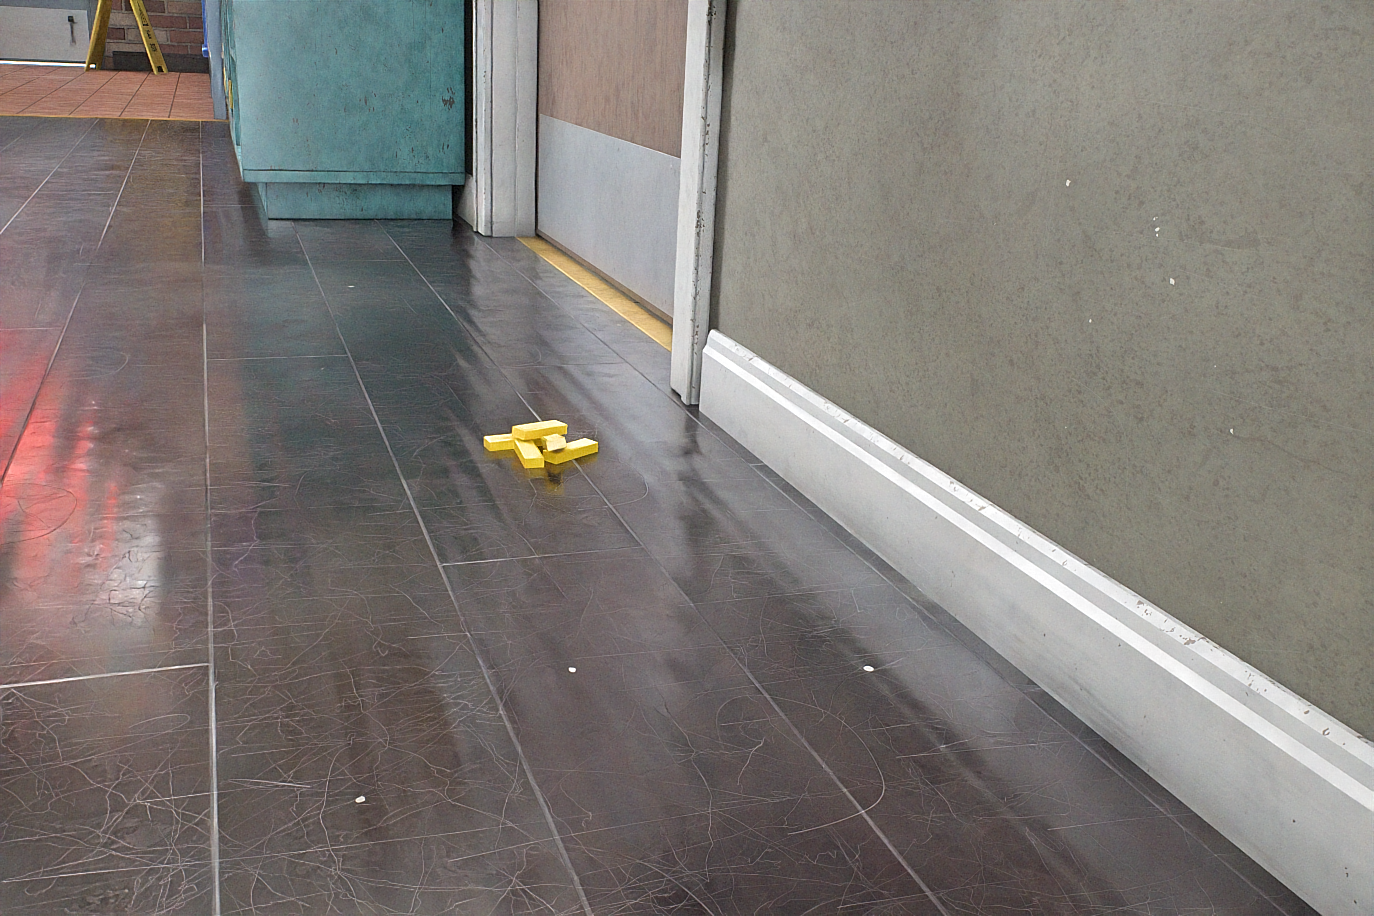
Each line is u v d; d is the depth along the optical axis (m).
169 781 0.639
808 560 0.953
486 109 2.229
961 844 0.624
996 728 0.732
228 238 2.136
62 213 2.290
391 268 1.960
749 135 1.182
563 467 1.123
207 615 0.815
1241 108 0.619
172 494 1.012
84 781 0.635
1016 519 0.816
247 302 1.682
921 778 0.678
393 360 1.440
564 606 0.855
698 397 1.331
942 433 0.896
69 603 0.820
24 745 0.663
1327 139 0.572
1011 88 0.794
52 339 1.448
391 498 1.029
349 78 2.297
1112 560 0.731
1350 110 0.560
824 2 1.023
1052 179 0.761
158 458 1.090
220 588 0.853
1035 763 0.699
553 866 0.591
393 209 2.425
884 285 0.961
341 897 0.562
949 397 0.885
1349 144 0.562
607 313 1.736
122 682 0.729
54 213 2.285
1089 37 0.721
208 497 1.010
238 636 0.790
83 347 1.422
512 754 0.679
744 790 0.659
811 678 0.778
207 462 1.087
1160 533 0.692
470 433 1.201
